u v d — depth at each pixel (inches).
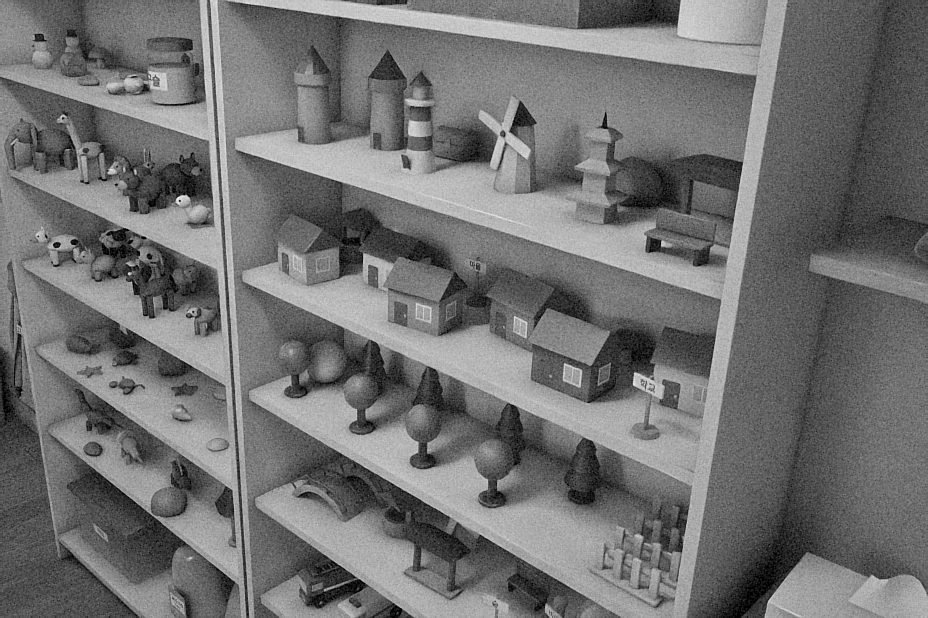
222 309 62.02
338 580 69.51
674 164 41.48
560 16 39.93
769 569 48.47
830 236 40.90
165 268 84.74
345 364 64.61
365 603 66.35
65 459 94.70
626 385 47.30
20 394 114.34
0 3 77.80
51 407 91.89
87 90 69.89
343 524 64.51
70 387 92.77
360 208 62.54
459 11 43.31
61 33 82.16
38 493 108.60
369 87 54.36
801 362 42.87
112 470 85.25
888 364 42.41
